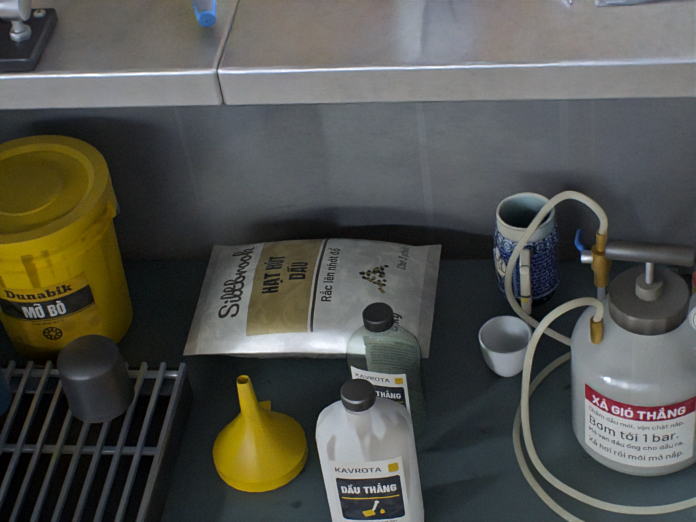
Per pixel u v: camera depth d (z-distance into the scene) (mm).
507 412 1712
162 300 1920
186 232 1988
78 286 1759
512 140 1810
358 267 1787
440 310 1848
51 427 1773
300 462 1674
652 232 1887
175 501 1672
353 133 1832
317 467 1684
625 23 1054
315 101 1079
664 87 1033
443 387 1752
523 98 1055
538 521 1594
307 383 1782
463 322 1828
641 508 1591
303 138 1848
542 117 1779
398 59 1054
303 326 1742
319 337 1743
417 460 1675
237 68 1069
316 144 1852
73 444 1749
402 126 1815
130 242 2015
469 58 1045
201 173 1910
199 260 1969
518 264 1773
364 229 1945
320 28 1094
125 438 1680
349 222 1939
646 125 1769
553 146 1808
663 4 1066
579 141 1798
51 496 1694
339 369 1793
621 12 1065
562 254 1933
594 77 1034
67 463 1728
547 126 1788
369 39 1076
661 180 1825
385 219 1927
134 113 1852
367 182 1886
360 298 1753
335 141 1845
